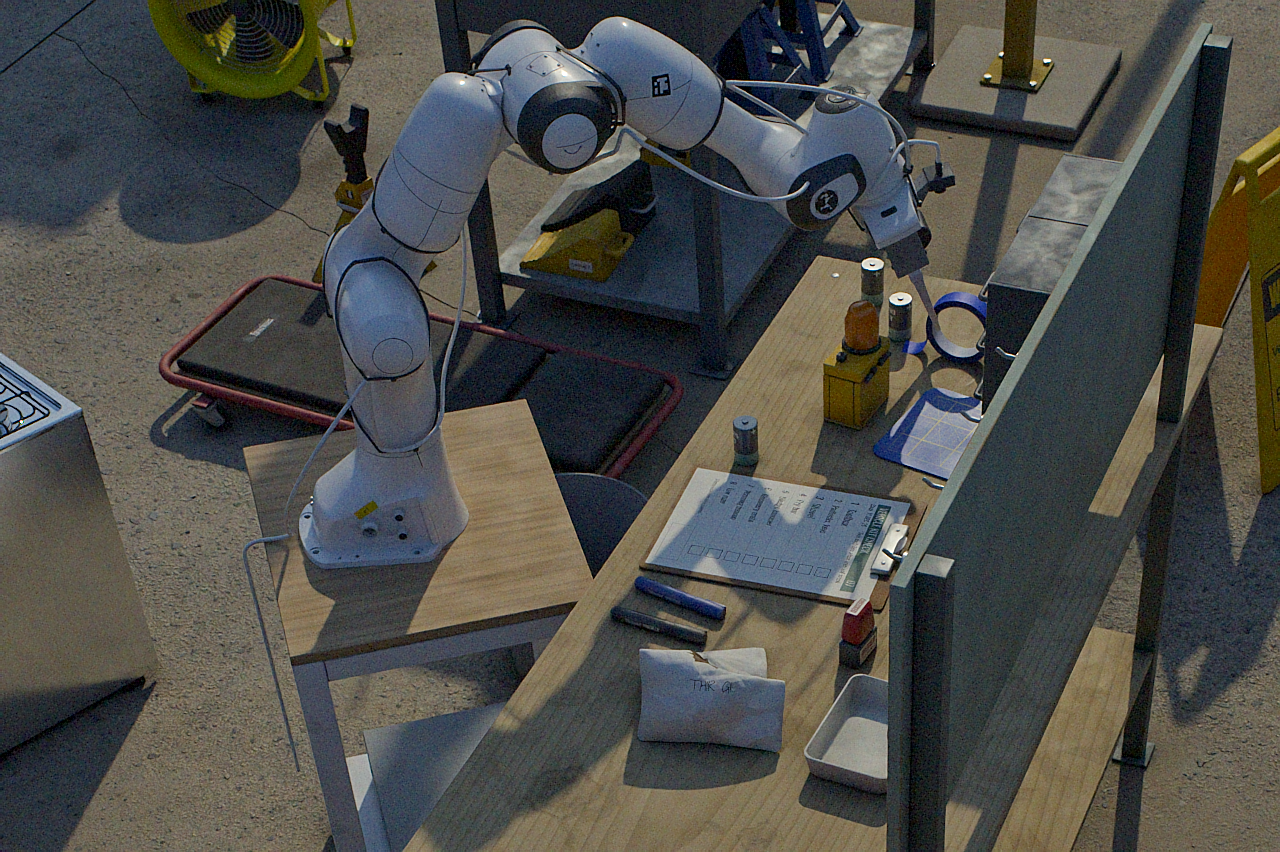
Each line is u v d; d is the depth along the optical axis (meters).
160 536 4.260
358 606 2.941
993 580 2.377
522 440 3.192
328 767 3.013
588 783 2.615
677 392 4.412
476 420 3.227
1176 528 4.225
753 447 3.024
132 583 3.840
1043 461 2.467
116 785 3.790
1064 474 2.595
